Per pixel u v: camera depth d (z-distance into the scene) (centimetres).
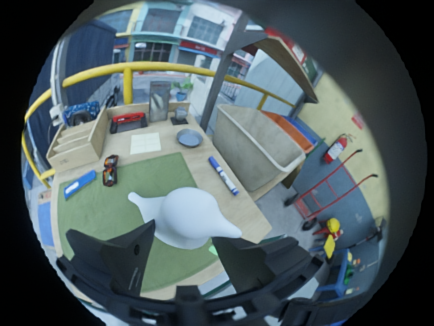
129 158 25.0
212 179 31.2
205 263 16.1
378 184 51.4
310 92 72.9
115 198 17.0
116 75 209.6
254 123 76.5
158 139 33.6
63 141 10.4
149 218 10.2
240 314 8.4
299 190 159.7
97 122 19.0
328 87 91.8
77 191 11.2
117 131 28.1
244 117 72.4
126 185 20.2
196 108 421.1
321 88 100.3
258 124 74.3
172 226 5.7
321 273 65.5
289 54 27.9
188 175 29.2
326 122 109.4
